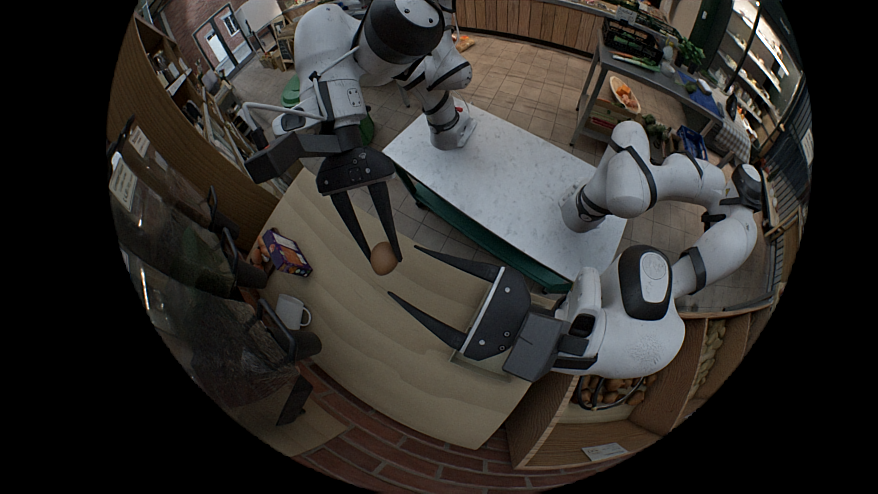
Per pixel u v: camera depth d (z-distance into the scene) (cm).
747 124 88.6
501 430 26.2
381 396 27.4
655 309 11.9
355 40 24.1
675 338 8.2
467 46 254.7
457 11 263.6
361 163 25.2
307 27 20.7
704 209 104.2
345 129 24.5
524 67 225.4
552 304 40.8
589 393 30.3
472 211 73.6
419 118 102.2
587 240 62.2
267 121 227.5
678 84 82.0
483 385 30.0
